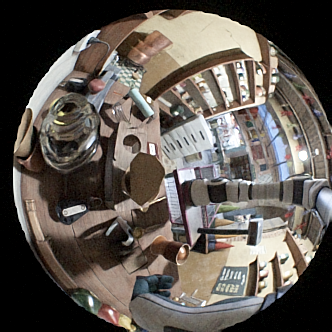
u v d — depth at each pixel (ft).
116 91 0.872
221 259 2.930
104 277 0.357
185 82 2.927
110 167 0.790
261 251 2.116
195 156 7.295
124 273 0.559
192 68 2.210
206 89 3.173
